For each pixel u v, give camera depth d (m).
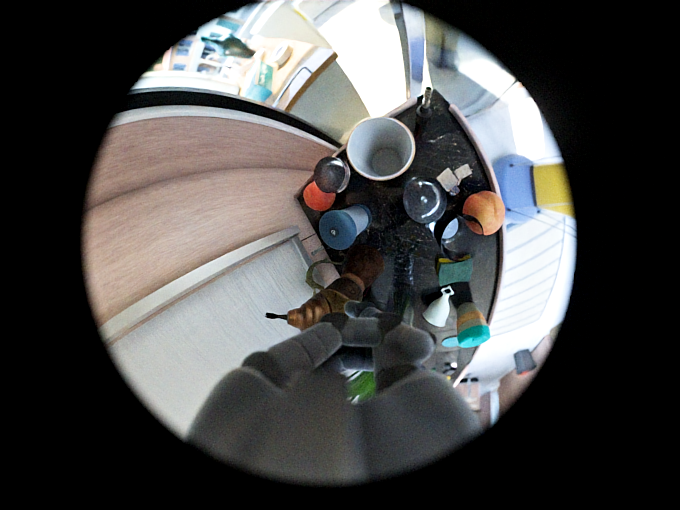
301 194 0.377
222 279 0.162
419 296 0.266
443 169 0.144
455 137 0.098
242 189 0.259
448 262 0.182
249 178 0.283
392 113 0.137
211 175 0.195
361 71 0.429
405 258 0.263
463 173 0.114
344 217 0.180
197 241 0.153
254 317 0.178
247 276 0.199
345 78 0.198
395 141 0.146
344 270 0.279
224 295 0.154
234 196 0.238
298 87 0.199
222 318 0.134
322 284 0.309
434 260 0.217
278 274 0.251
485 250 0.126
